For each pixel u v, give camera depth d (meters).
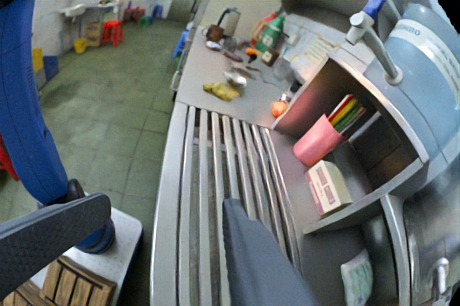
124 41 2.284
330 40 0.541
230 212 0.084
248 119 0.408
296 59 0.791
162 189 0.222
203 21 1.018
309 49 0.685
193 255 0.235
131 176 1.070
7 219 0.434
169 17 4.435
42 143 0.199
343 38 0.467
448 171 0.069
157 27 3.392
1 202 0.443
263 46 0.881
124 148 1.167
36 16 0.537
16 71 0.094
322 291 0.204
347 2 0.292
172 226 0.198
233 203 0.097
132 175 1.077
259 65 0.804
